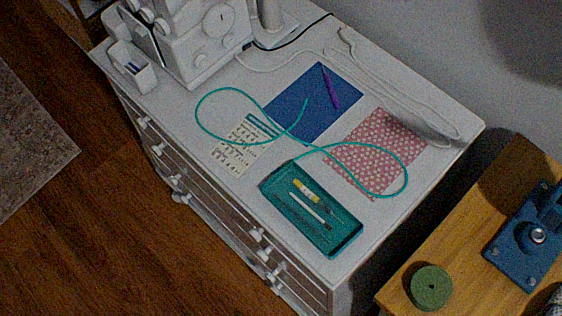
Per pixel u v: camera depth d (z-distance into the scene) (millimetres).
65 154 2108
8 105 2270
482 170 1253
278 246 1108
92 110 2210
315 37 1203
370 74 1132
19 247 1926
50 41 2445
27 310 1798
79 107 2225
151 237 1902
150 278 1825
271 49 1188
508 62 948
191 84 1133
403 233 1167
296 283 1253
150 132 1395
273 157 1062
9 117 2236
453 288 879
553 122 952
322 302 1170
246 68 1178
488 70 1008
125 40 1188
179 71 1093
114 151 2097
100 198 1999
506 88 999
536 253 860
